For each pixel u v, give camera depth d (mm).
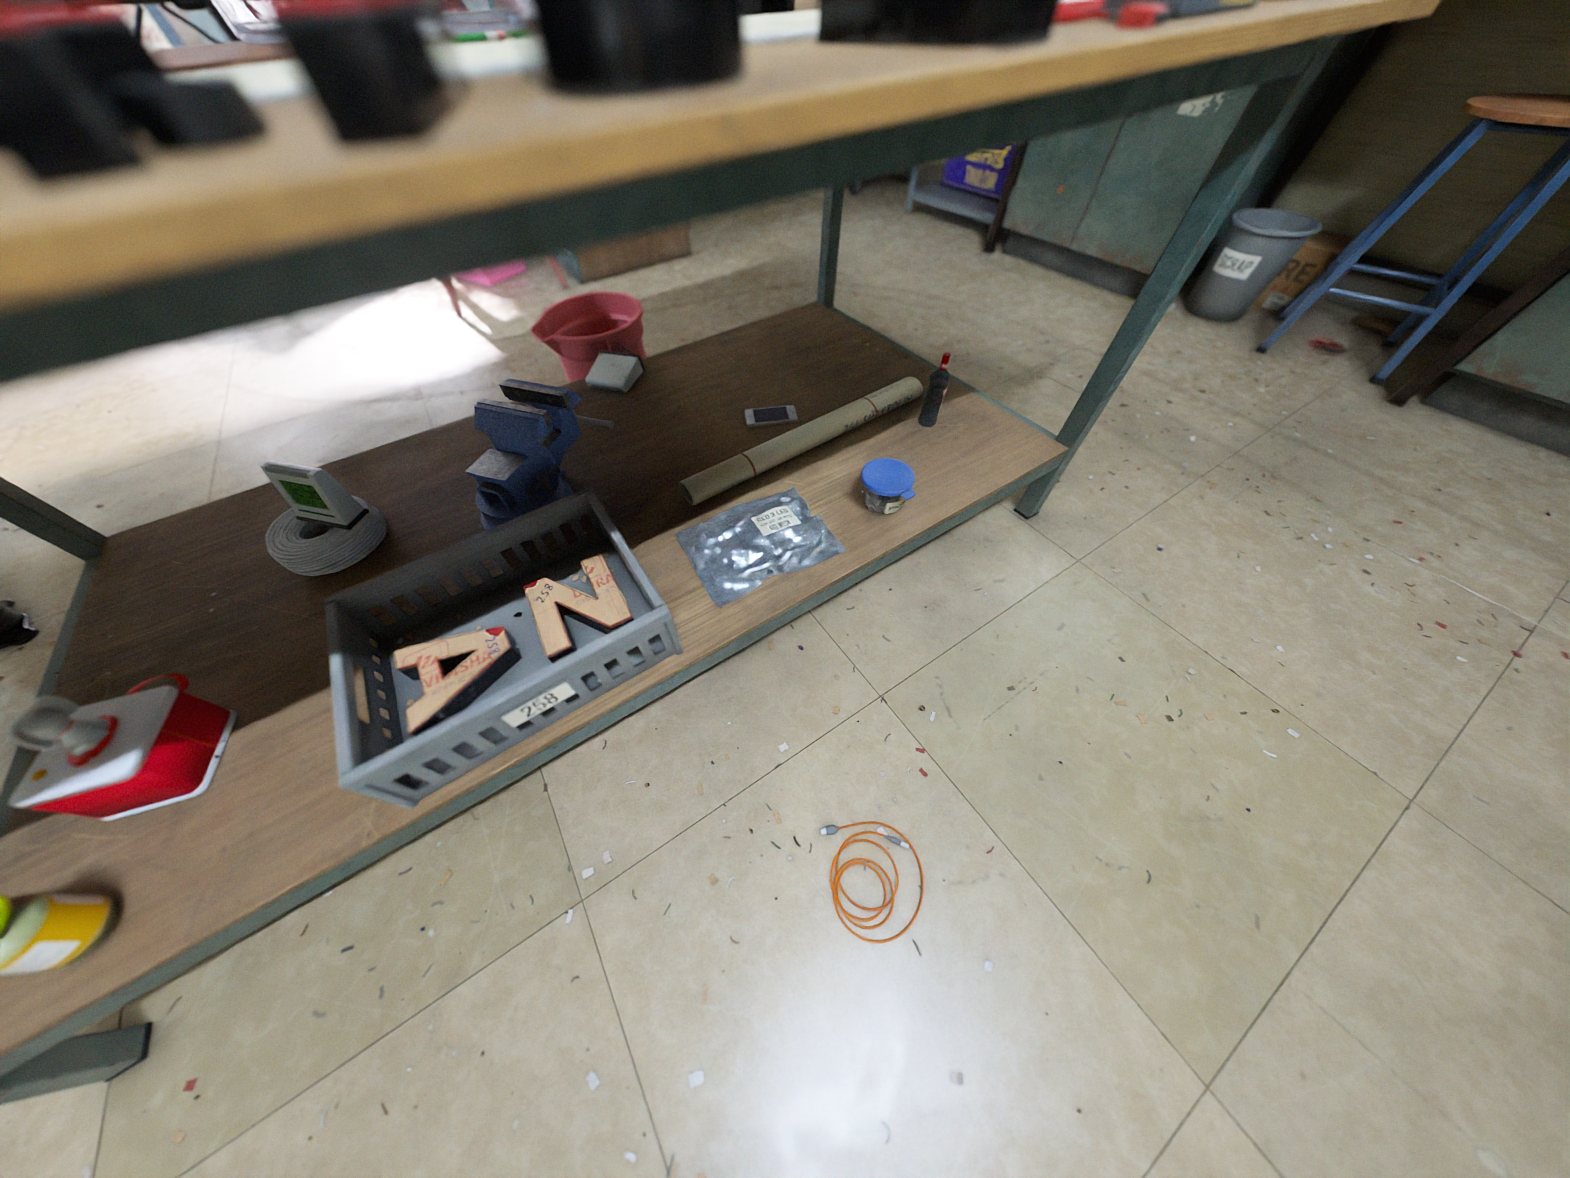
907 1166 532
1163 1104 553
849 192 2785
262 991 646
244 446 1435
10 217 149
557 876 716
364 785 508
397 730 633
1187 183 1515
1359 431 1283
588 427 1068
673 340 1746
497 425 810
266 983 651
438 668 654
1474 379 1241
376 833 570
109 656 739
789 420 1041
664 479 948
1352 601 958
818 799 769
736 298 1948
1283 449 1249
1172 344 1596
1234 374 1473
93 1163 556
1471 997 598
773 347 1260
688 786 788
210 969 663
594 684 674
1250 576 1005
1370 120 1513
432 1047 606
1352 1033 583
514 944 668
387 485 969
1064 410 1391
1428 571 996
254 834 574
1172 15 388
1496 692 834
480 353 1740
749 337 1299
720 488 890
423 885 716
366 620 693
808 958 646
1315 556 1031
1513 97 1136
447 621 750
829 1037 598
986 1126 548
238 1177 545
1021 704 853
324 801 595
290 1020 627
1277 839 711
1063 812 744
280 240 177
